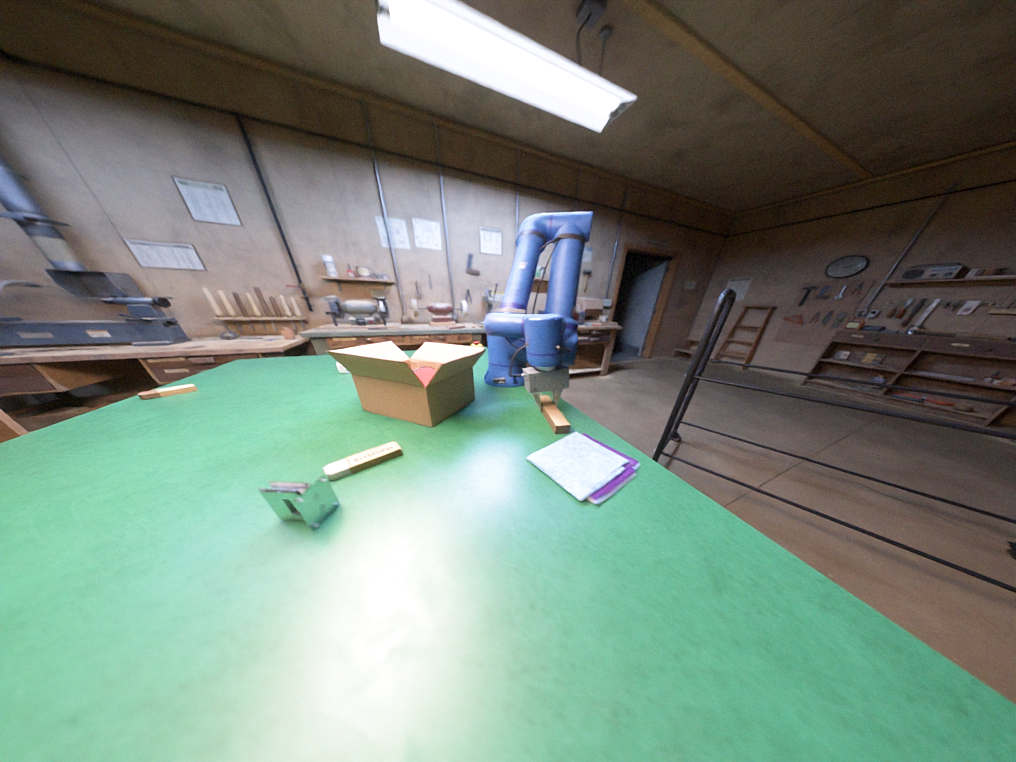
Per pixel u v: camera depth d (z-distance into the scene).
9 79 1.141
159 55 1.261
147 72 1.268
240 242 1.662
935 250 2.187
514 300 0.729
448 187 1.993
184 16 1.180
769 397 2.488
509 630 0.245
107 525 0.341
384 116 1.675
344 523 0.354
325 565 0.299
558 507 0.393
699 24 1.147
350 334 1.668
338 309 1.888
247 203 1.599
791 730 0.192
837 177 2.427
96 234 1.420
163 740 0.179
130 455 0.485
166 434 0.560
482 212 2.171
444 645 0.233
